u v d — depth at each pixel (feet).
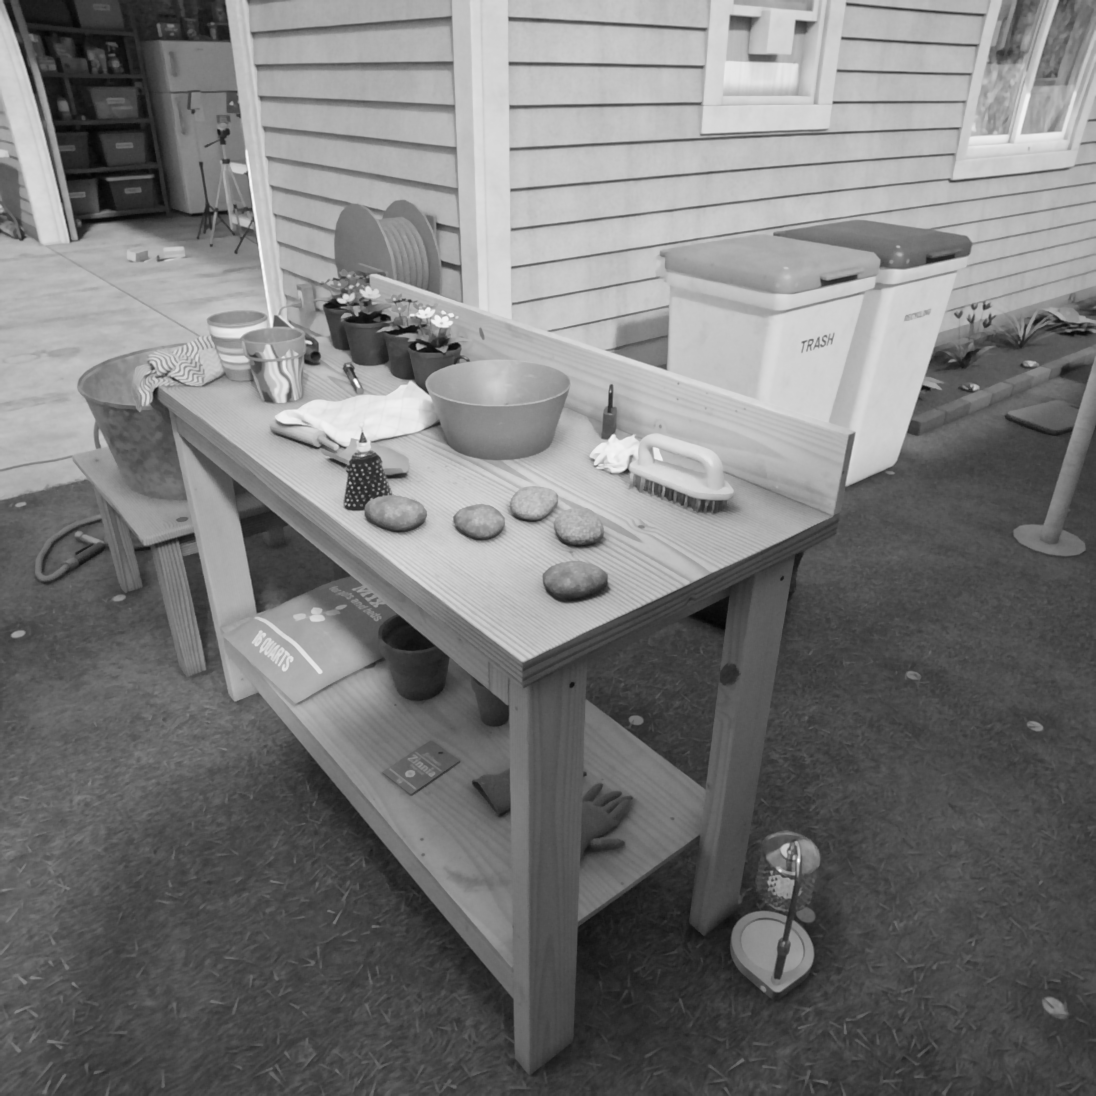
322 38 9.828
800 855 4.340
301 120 10.747
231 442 4.582
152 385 5.419
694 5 9.255
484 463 4.359
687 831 4.791
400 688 5.733
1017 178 15.125
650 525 3.769
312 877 5.370
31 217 25.143
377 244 8.588
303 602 6.453
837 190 12.048
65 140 26.532
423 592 3.321
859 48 11.202
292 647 6.000
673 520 3.813
